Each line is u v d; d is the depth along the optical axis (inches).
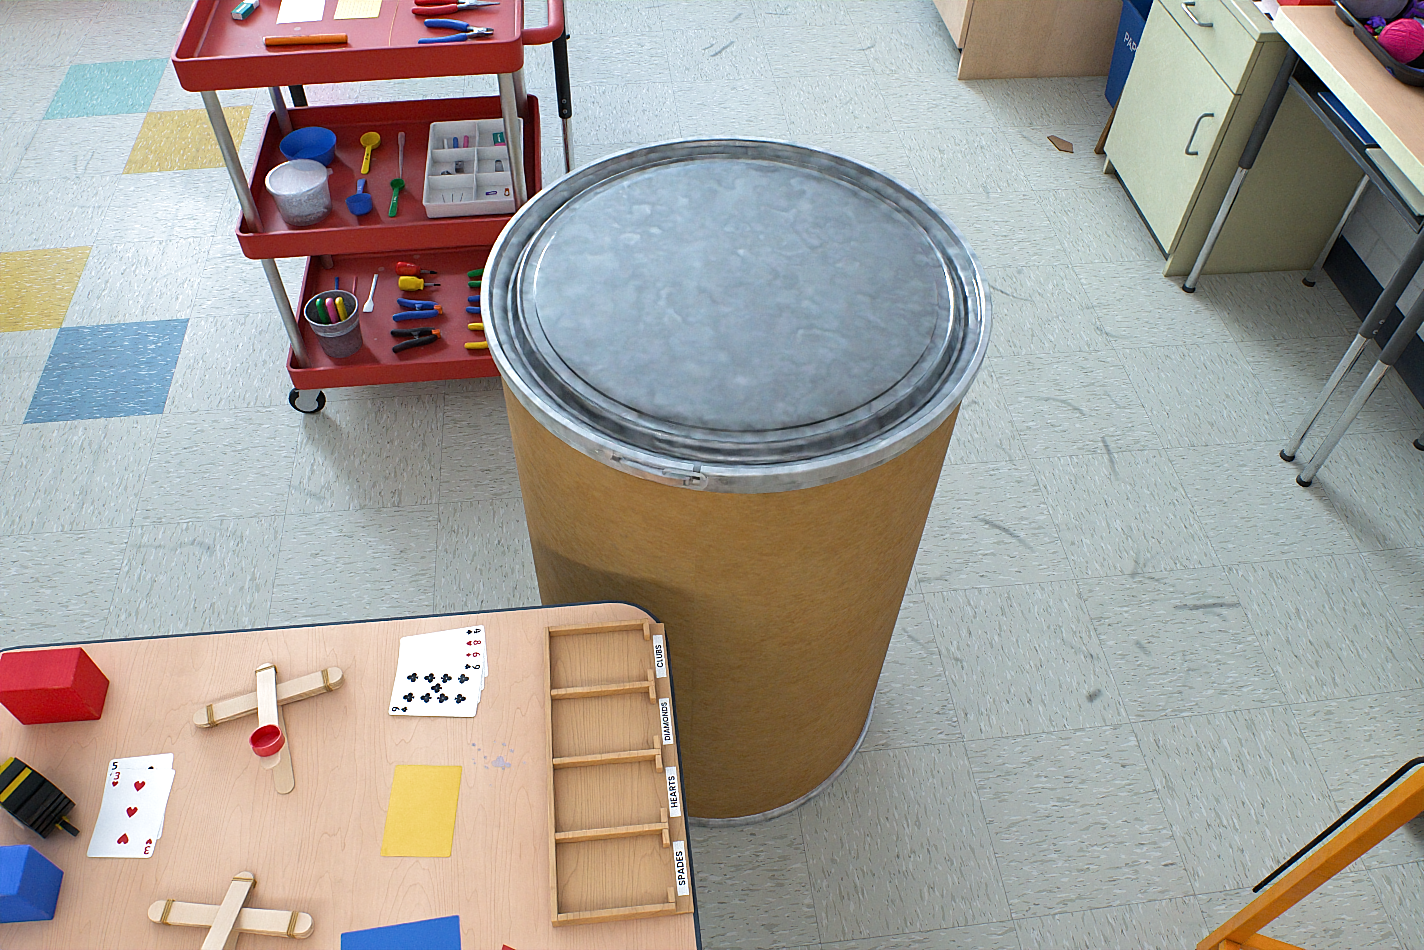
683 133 117.75
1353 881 66.50
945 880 66.48
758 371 44.55
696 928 37.26
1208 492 86.74
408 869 38.34
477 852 38.81
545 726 42.05
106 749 40.95
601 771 40.66
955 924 64.76
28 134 116.62
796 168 53.94
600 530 47.15
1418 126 71.12
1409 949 63.76
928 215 51.89
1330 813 69.41
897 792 70.14
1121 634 78.06
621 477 43.33
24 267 102.10
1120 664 76.46
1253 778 70.97
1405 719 73.84
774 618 49.90
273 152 84.16
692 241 49.86
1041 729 73.15
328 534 82.52
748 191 52.40
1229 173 94.81
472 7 71.86
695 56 128.26
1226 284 103.45
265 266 77.97
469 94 122.19
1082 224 108.90
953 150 116.74
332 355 88.59
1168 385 94.44
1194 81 94.27
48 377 92.70
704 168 53.55
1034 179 113.67
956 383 44.63
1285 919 64.99
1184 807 69.65
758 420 42.81
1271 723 73.59
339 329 86.01
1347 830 48.66
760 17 134.68
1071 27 122.19
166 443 88.08
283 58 65.01
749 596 48.15
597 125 118.47
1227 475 87.93
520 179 74.87
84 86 122.94
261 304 99.06
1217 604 79.83
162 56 127.24
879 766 71.29
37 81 123.69
